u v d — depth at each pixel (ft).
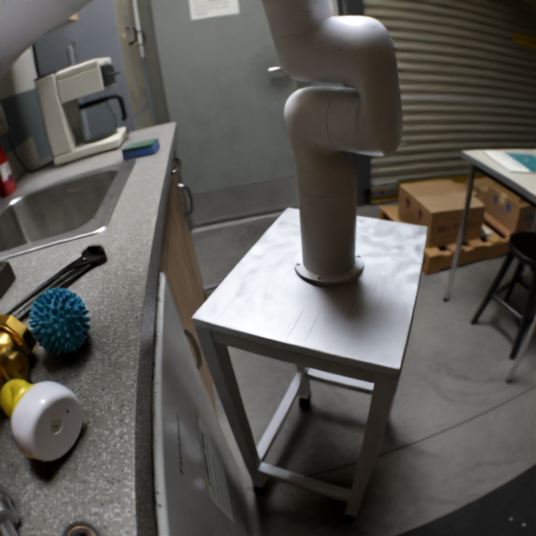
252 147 7.455
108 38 3.813
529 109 7.564
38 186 2.920
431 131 7.615
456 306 5.304
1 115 1.838
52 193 2.820
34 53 3.663
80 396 0.964
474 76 6.901
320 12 1.187
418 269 2.051
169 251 2.980
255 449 2.850
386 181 8.125
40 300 1.007
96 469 0.763
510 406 3.686
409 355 4.673
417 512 2.917
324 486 2.760
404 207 6.548
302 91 1.579
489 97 7.258
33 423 0.680
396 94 1.346
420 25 6.069
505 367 4.188
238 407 2.399
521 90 7.193
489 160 3.783
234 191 7.943
